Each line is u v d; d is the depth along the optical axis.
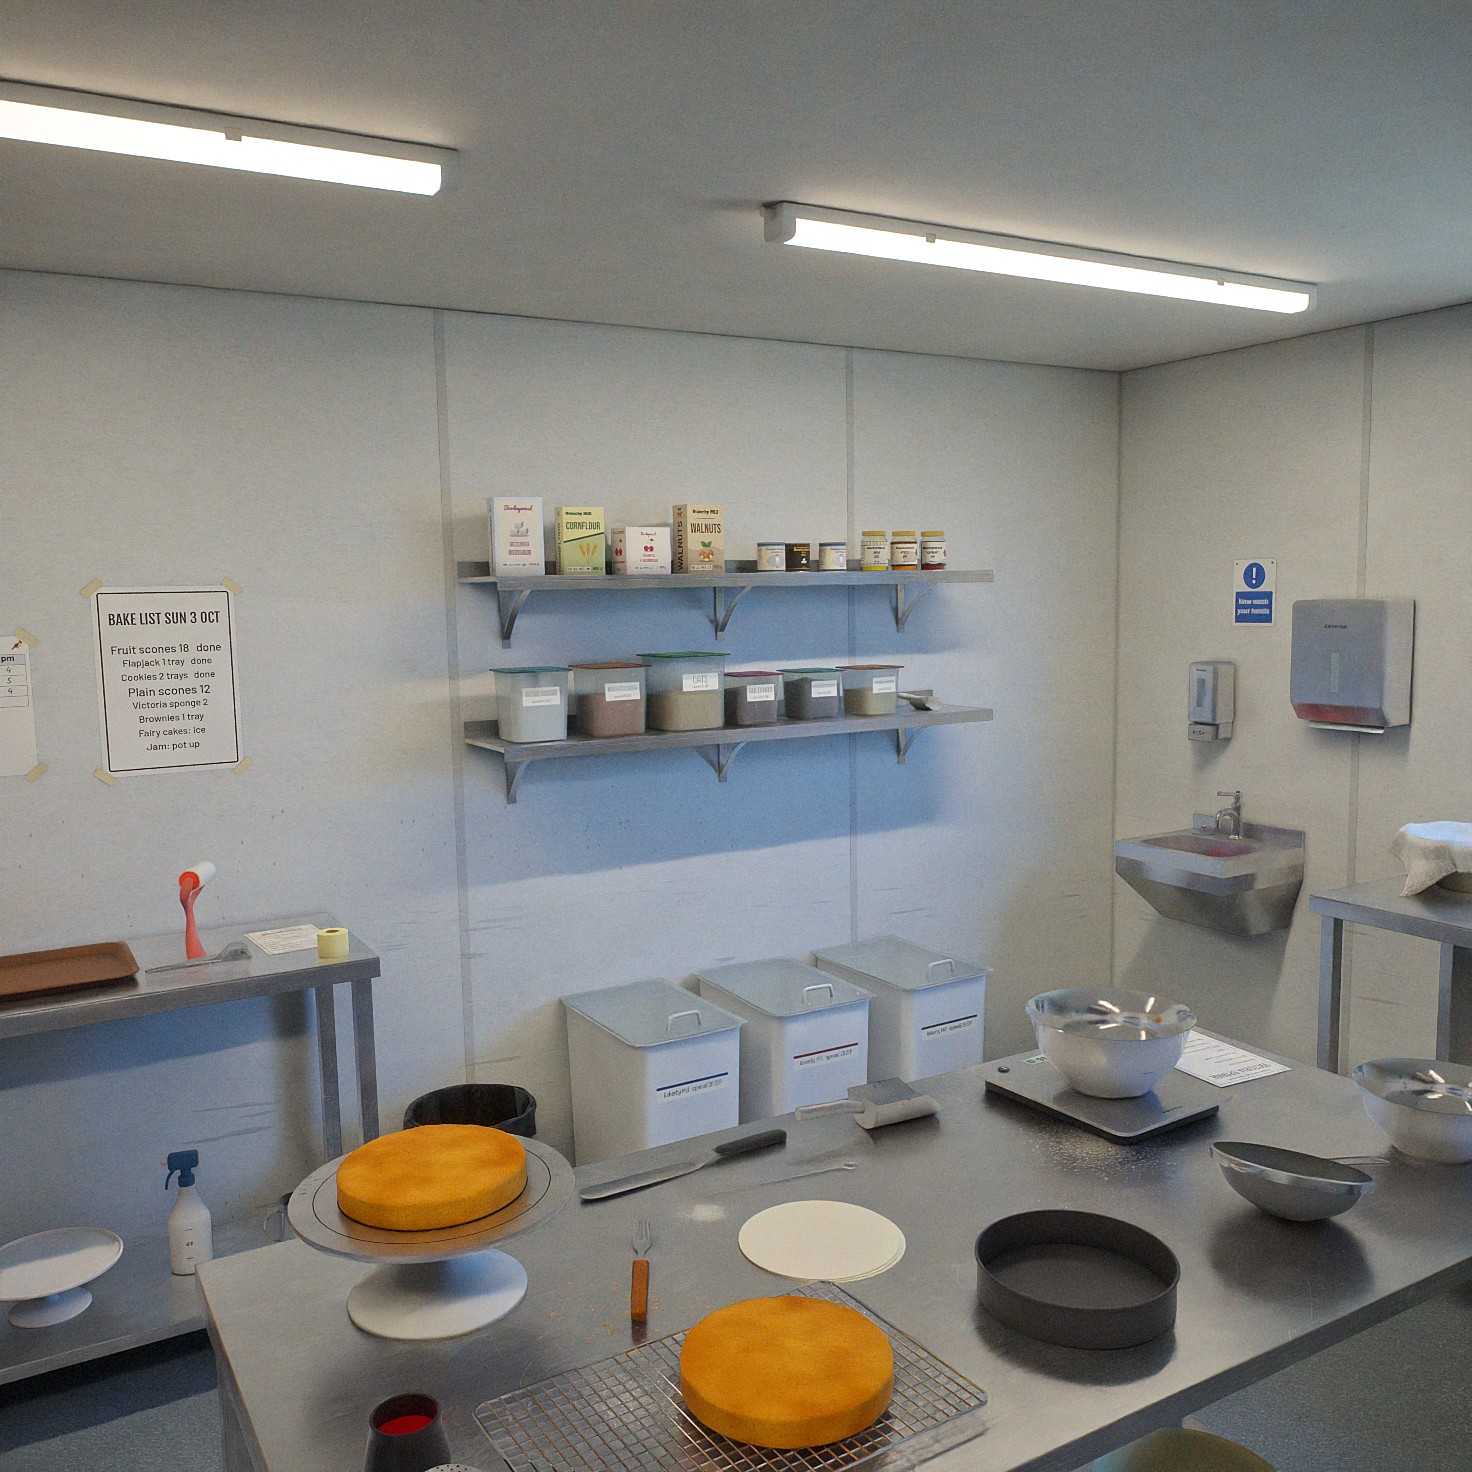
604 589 3.478
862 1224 1.566
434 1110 3.264
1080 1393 1.236
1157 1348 1.307
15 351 2.751
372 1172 1.385
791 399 3.717
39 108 1.768
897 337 3.675
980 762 4.190
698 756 3.667
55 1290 2.602
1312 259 2.866
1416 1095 1.817
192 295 2.913
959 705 3.951
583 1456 1.160
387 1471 1.089
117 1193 2.998
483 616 3.317
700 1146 1.803
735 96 1.857
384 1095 3.296
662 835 3.631
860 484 3.862
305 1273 1.483
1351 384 3.639
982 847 4.226
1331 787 3.785
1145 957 4.440
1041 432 4.198
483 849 3.371
